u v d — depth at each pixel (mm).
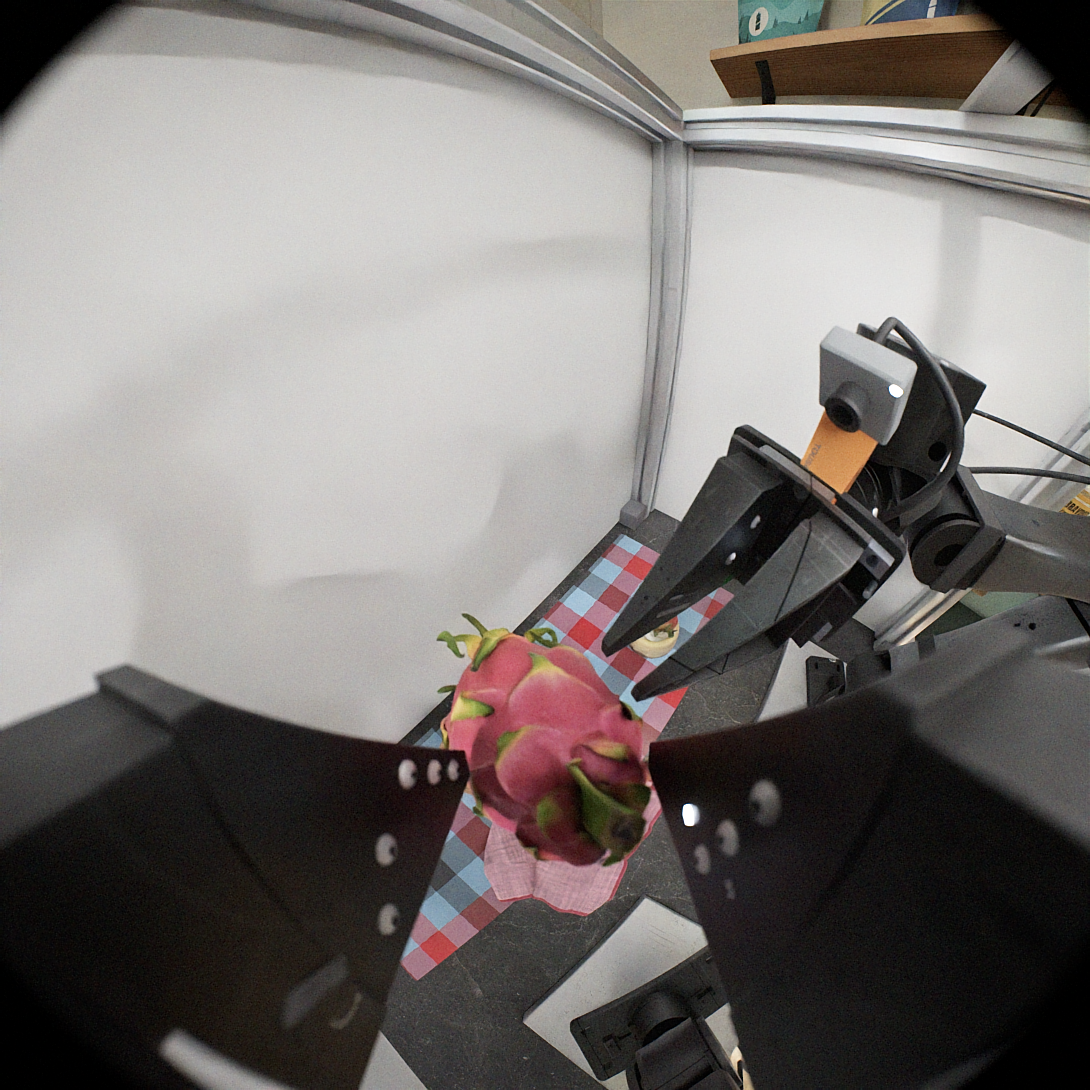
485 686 115
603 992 149
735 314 332
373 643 283
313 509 187
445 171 123
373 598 262
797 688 373
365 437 195
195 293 74
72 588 65
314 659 232
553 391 319
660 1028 95
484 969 181
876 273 175
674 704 407
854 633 425
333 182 88
